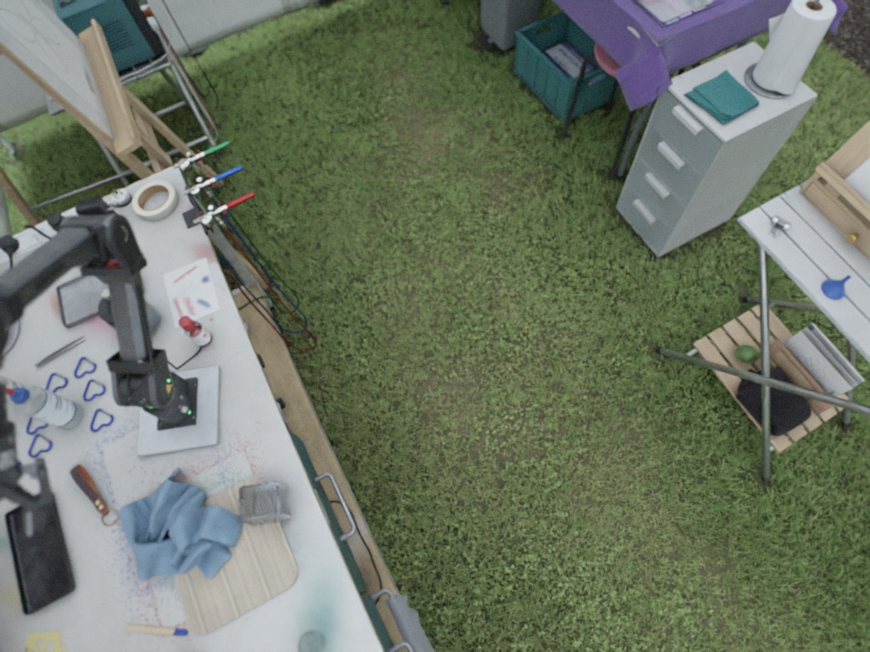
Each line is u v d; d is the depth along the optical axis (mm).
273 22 2712
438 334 1923
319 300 2009
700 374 1789
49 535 963
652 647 1480
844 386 1485
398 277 2026
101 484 1000
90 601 914
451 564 1602
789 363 1599
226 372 1082
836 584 1514
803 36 1330
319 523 950
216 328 1126
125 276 819
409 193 2189
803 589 1506
